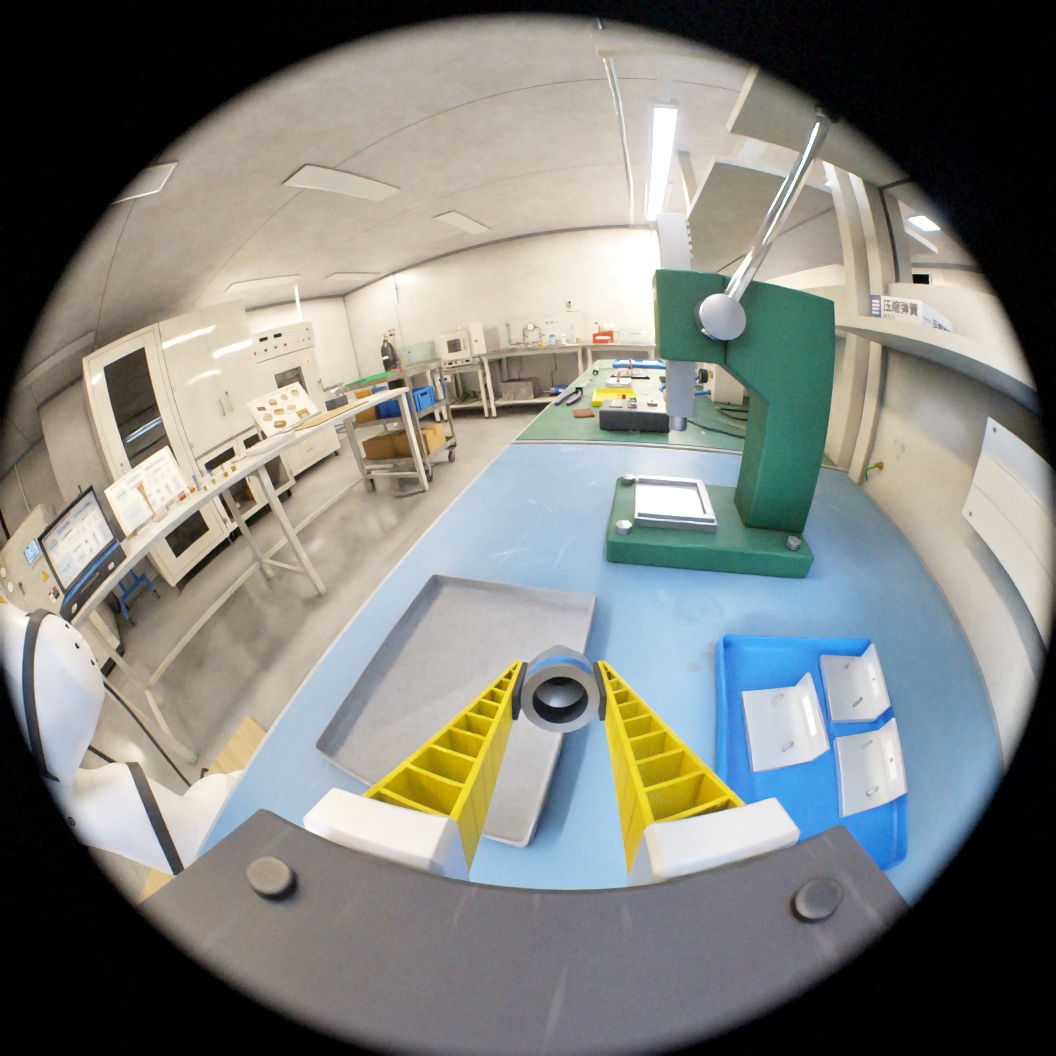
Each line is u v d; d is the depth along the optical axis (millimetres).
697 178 1155
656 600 276
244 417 2193
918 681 124
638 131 720
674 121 267
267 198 747
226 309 1616
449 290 3656
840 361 396
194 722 872
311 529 2231
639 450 560
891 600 201
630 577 305
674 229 168
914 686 124
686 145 753
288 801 146
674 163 1019
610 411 644
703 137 610
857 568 251
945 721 78
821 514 341
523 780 166
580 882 111
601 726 193
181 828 102
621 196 1756
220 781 224
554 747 182
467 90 393
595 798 153
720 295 160
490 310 3730
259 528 2438
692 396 256
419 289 3719
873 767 94
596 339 3268
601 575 313
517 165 1241
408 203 1585
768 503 270
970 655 96
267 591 1655
